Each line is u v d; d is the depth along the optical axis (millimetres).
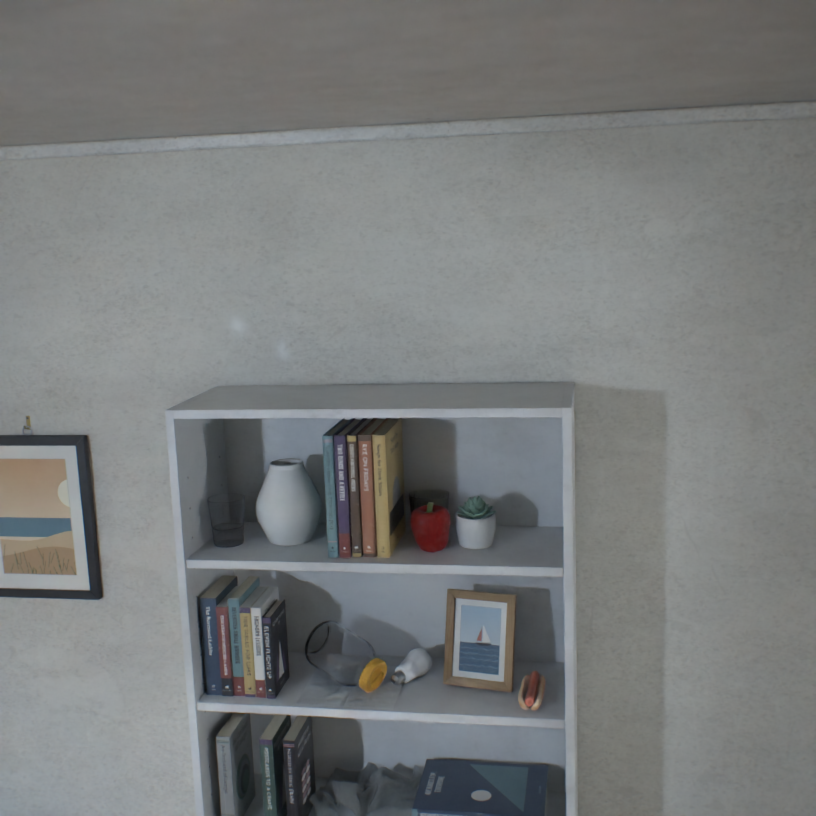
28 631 2624
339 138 2246
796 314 2167
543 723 2095
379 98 1753
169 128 2136
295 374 2381
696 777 2383
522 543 2190
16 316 2477
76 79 1399
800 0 1049
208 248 2364
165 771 2626
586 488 2309
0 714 2682
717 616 2308
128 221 2386
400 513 2251
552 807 2347
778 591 2275
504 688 2212
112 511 2523
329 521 2133
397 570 2092
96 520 2535
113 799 2667
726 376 2214
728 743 2355
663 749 2385
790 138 2109
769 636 2296
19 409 2519
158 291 2403
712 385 2222
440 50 1275
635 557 2317
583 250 2219
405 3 989
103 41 1126
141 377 2448
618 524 2311
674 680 2351
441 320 2300
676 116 2119
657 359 2232
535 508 2303
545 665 2340
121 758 2641
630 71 1536
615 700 2384
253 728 2522
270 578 2444
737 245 2163
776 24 1184
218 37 1129
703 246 2175
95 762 2657
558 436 2265
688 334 2212
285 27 1086
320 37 1153
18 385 2508
